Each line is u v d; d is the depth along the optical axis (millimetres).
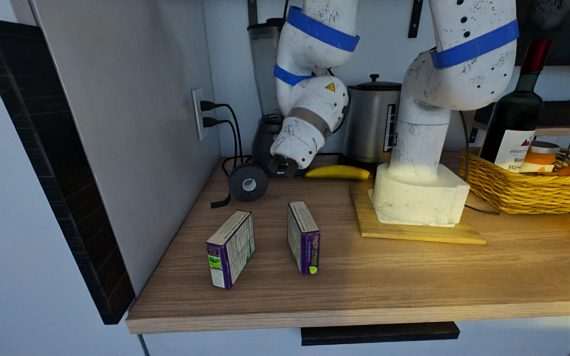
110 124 281
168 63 437
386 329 314
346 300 314
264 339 337
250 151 833
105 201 269
